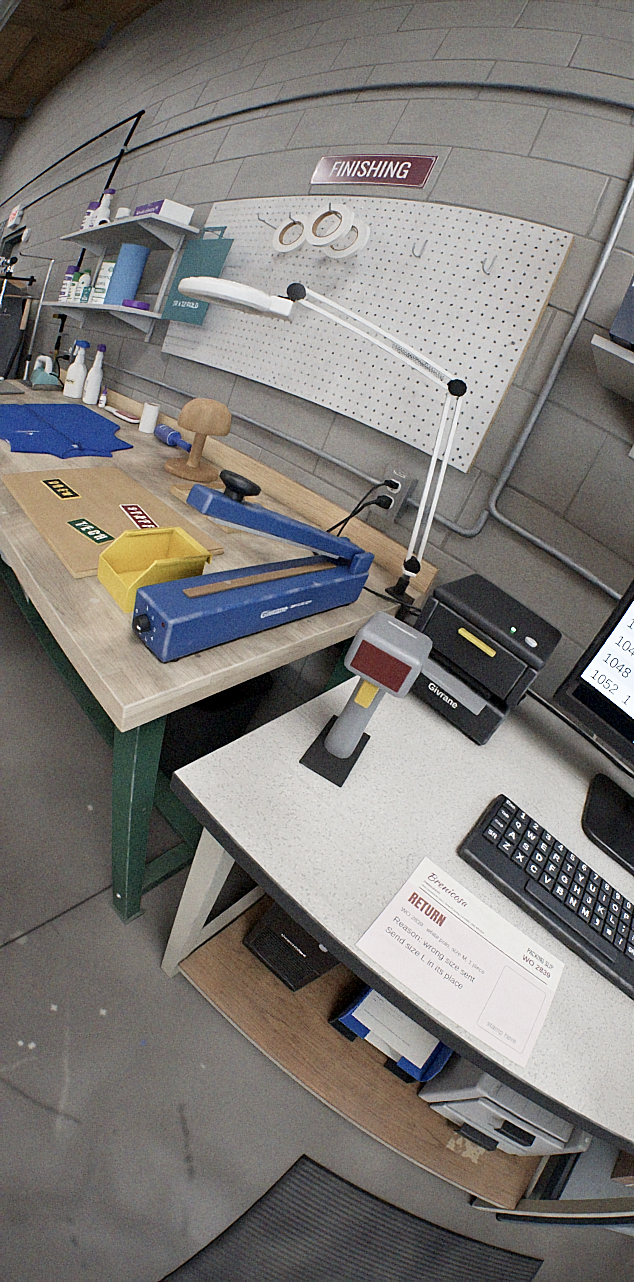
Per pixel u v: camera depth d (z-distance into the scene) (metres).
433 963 0.347
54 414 1.276
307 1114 0.715
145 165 1.168
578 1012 0.322
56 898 0.969
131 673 0.505
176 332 1.273
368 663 0.402
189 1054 0.773
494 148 0.547
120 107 1.137
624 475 0.696
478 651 0.606
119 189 1.309
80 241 1.338
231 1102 0.698
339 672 1.156
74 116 1.411
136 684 0.495
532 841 0.492
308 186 0.848
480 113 0.506
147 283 1.340
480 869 0.448
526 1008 0.321
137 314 1.256
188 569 0.626
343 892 0.388
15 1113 0.473
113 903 1.024
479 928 0.391
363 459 1.041
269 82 0.718
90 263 1.560
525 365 0.745
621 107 0.310
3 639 1.610
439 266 0.741
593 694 0.576
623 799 0.643
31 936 0.855
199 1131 0.610
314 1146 0.641
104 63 1.071
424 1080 0.658
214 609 0.546
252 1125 0.659
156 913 1.059
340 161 0.761
